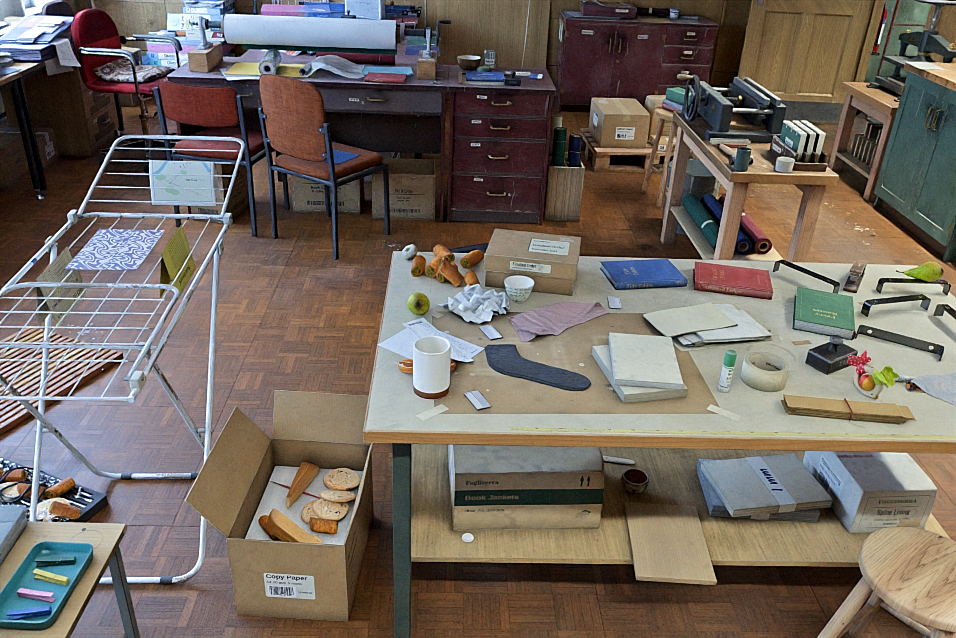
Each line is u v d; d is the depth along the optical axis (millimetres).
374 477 2689
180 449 2777
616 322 2094
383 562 2358
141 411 2961
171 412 2963
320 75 4412
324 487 2371
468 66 4666
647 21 6706
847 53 6794
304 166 4082
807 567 2409
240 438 2294
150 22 7037
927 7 7132
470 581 2308
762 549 2159
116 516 2480
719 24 7159
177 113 4148
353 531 2160
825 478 2341
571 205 4743
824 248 4592
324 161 4152
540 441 1667
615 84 6944
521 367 1870
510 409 1730
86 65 5063
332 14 6494
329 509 2255
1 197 4768
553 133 4762
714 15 7122
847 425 1730
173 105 4130
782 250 4541
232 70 4406
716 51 7257
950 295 2321
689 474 2424
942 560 1828
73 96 5316
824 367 1906
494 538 2155
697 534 2178
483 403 1737
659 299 2223
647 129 5622
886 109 5070
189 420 2238
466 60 4645
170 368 3222
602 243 4525
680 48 6814
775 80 6925
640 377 1788
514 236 2314
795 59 6829
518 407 1738
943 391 1855
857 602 1844
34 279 3855
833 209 5169
